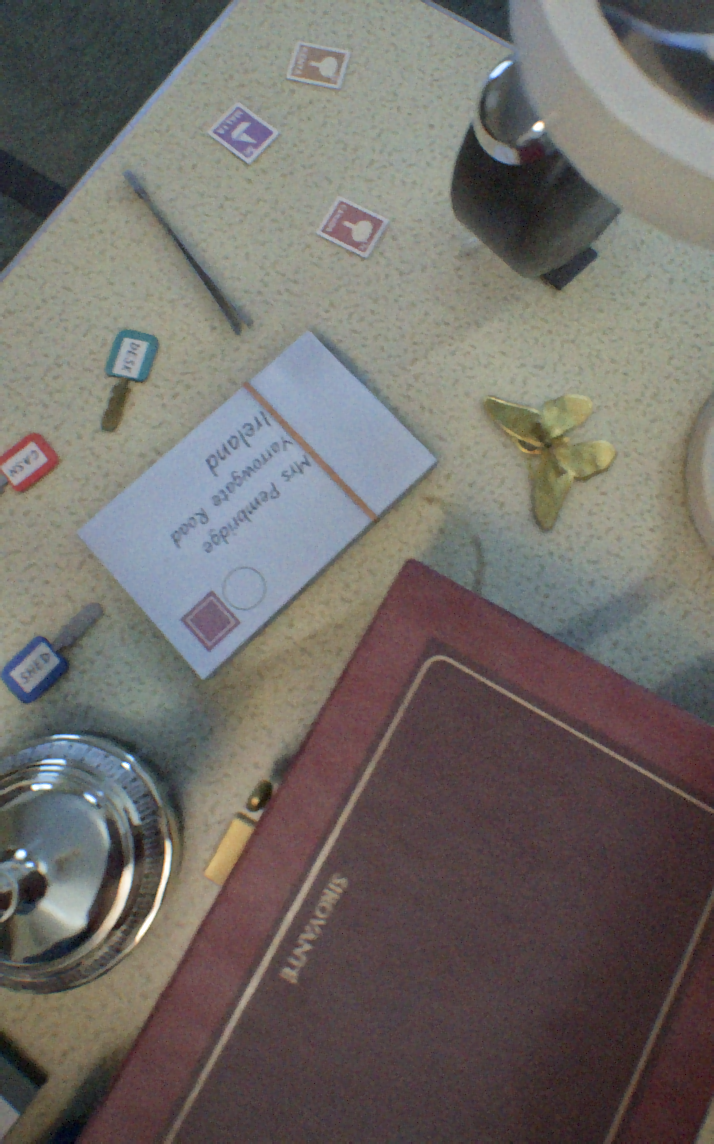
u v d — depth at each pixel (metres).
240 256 0.381
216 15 1.311
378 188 0.389
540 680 0.233
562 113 0.141
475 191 0.299
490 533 0.348
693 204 0.134
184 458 0.342
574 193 0.285
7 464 0.354
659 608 0.340
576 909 0.218
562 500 0.348
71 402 0.363
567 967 0.215
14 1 1.320
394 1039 0.211
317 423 0.345
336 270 0.379
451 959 0.215
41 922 0.279
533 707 0.231
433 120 0.398
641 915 0.218
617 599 0.341
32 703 0.332
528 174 0.279
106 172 0.392
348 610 0.340
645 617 0.339
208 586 0.329
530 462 0.351
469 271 0.378
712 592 0.341
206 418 0.347
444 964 0.215
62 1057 0.300
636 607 0.340
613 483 0.353
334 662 0.335
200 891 0.314
